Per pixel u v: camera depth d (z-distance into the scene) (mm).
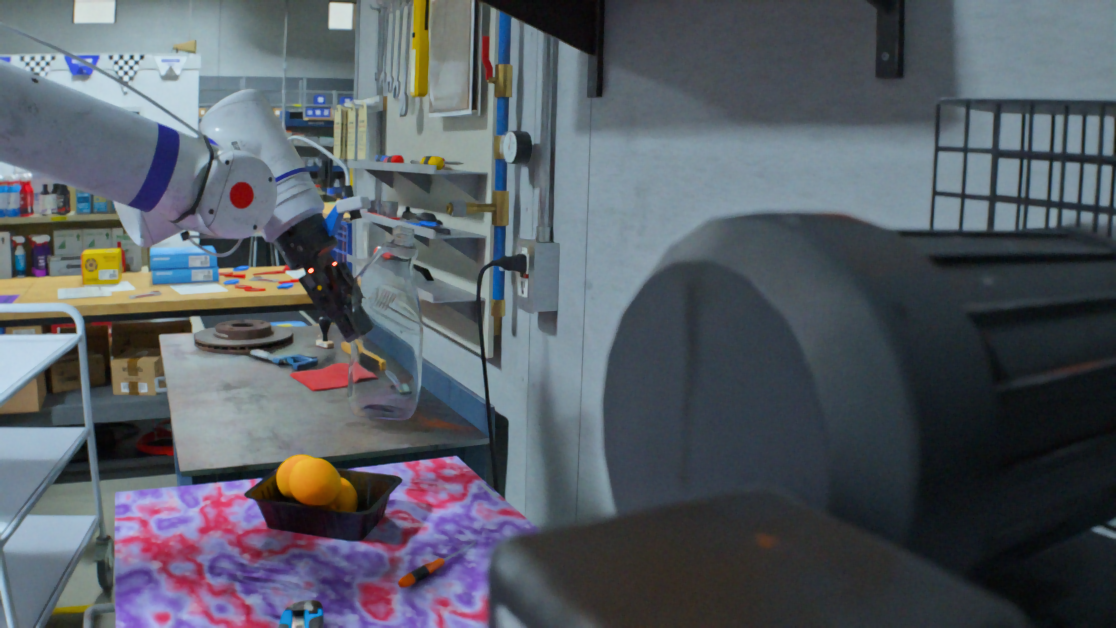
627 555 198
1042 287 314
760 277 272
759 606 174
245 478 1403
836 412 244
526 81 1461
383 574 1003
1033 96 622
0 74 727
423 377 1911
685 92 1056
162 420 4068
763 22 914
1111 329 320
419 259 1931
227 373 1957
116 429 3882
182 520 1110
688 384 306
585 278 1313
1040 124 619
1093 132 575
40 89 759
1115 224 565
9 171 7736
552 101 1364
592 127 1269
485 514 1196
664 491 323
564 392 1395
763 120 929
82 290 3490
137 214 981
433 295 1545
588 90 1249
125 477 3489
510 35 1447
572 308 1355
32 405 3115
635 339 336
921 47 722
